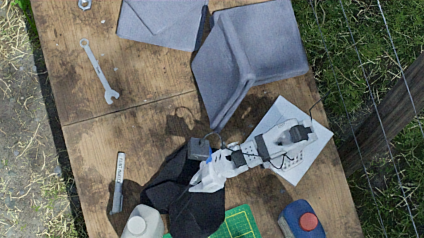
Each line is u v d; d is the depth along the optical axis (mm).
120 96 2007
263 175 1973
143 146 1983
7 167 2825
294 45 2012
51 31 2038
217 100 1901
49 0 2054
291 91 2016
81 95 2006
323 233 1764
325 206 1960
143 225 1708
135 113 1999
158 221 1776
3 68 2895
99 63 2023
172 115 1999
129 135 1988
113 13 2049
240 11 2034
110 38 2036
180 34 2020
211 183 1793
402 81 1767
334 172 1977
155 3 2004
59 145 2843
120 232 1941
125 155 1978
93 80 2014
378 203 2819
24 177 2819
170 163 1947
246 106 2006
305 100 2012
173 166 1945
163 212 1937
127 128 1991
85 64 2022
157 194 1913
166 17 2002
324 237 1767
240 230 1943
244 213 1951
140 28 2022
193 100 2008
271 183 1969
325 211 1958
